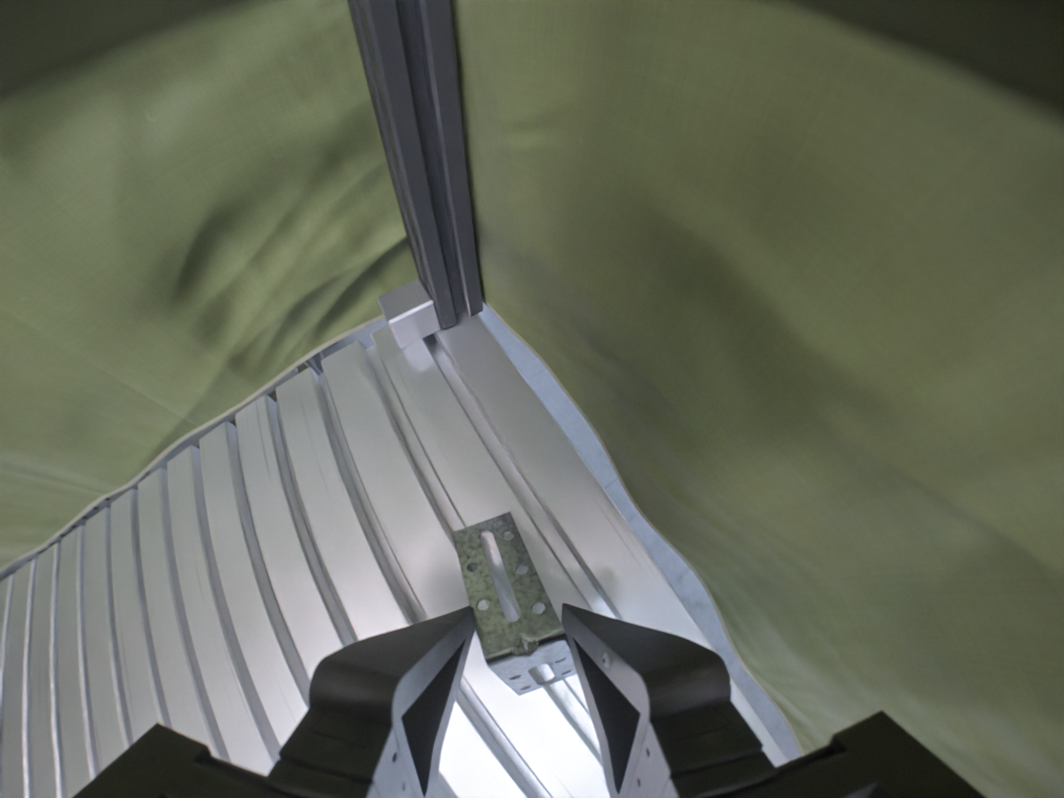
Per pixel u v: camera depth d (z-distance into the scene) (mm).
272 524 152
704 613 813
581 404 176
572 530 155
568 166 89
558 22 53
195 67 55
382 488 164
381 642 69
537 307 164
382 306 185
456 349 202
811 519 65
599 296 114
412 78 84
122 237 74
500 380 193
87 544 130
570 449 174
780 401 60
